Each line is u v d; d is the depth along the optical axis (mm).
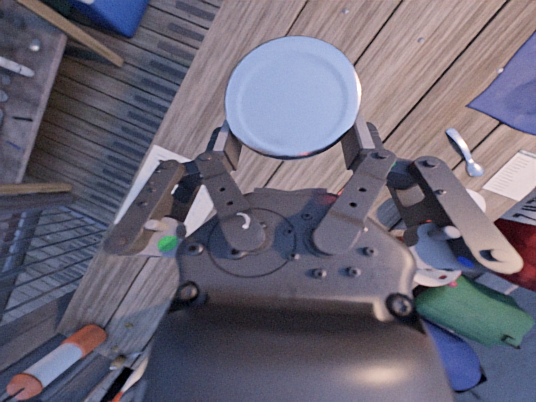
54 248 1498
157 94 1124
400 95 327
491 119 317
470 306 512
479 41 297
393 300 50
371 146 83
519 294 2077
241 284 55
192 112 383
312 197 70
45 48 904
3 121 1024
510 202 339
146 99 1138
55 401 689
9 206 1062
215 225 67
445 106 322
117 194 1308
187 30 1026
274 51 75
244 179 398
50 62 916
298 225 64
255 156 384
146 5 1021
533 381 2269
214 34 347
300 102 86
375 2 305
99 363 900
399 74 321
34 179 1381
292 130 94
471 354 592
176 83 1097
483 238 56
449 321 537
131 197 445
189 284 57
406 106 330
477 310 511
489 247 54
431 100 323
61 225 1438
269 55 76
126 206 452
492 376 2329
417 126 334
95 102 1189
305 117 90
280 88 83
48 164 1337
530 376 2261
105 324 549
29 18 884
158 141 406
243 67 79
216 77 363
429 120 329
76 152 1284
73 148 1283
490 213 347
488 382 2354
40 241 1502
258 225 57
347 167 101
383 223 378
